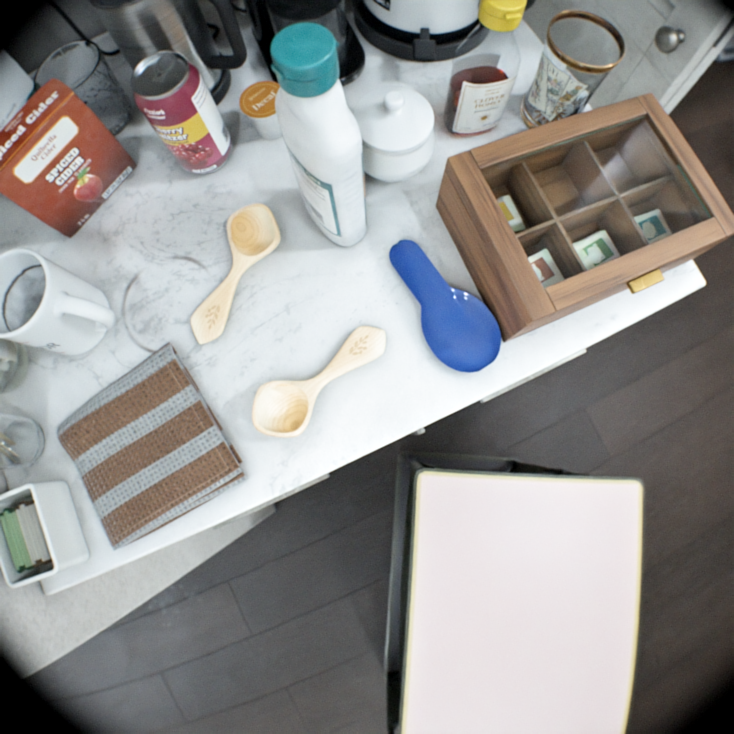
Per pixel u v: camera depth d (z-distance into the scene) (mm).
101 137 396
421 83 483
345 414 407
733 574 1209
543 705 583
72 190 406
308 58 234
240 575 1217
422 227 446
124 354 418
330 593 1209
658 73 512
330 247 441
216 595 1204
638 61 531
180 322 425
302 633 1185
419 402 410
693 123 1539
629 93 575
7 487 393
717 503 1255
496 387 413
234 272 420
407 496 1259
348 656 1172
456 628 608
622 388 1330
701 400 1322
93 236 444
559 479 652
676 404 1319
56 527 350
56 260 439
